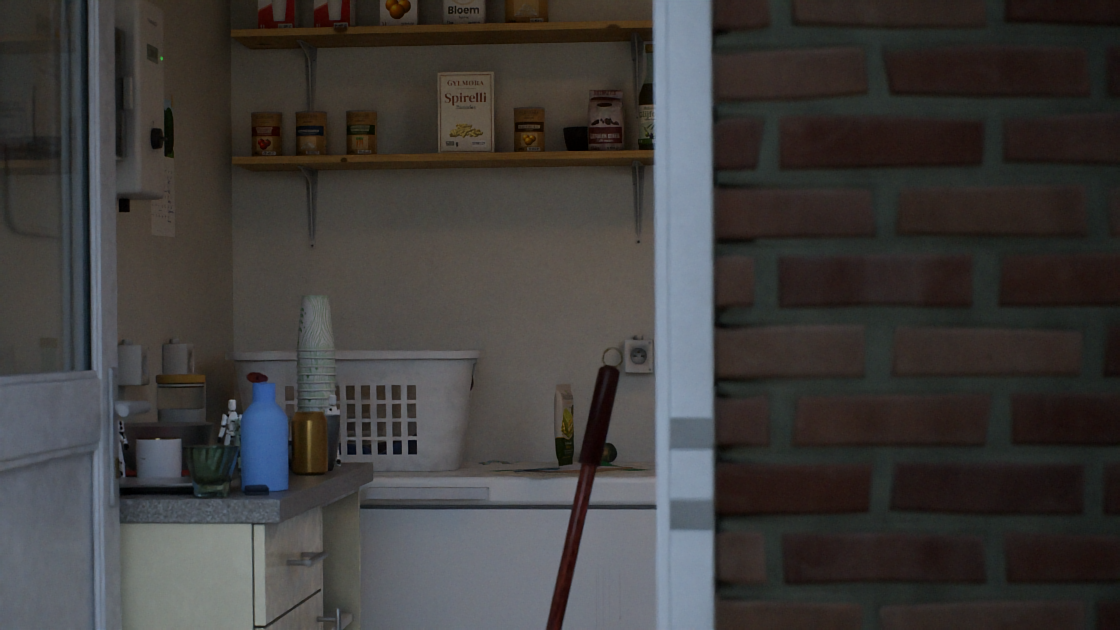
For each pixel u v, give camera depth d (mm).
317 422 4069
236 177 5481
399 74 5431
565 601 3273
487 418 5434
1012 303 2065
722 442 2095
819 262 2081
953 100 2067
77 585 3218
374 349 5458
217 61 5320
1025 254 2066
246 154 5477
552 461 5420
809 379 2088
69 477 3178
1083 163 2055
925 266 2070
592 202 5391
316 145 5278
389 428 4951
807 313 2086
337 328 5466
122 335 4435
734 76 2083
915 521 2082
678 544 2331
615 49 5374
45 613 3048
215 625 3504
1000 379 2070
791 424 2093
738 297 2089
